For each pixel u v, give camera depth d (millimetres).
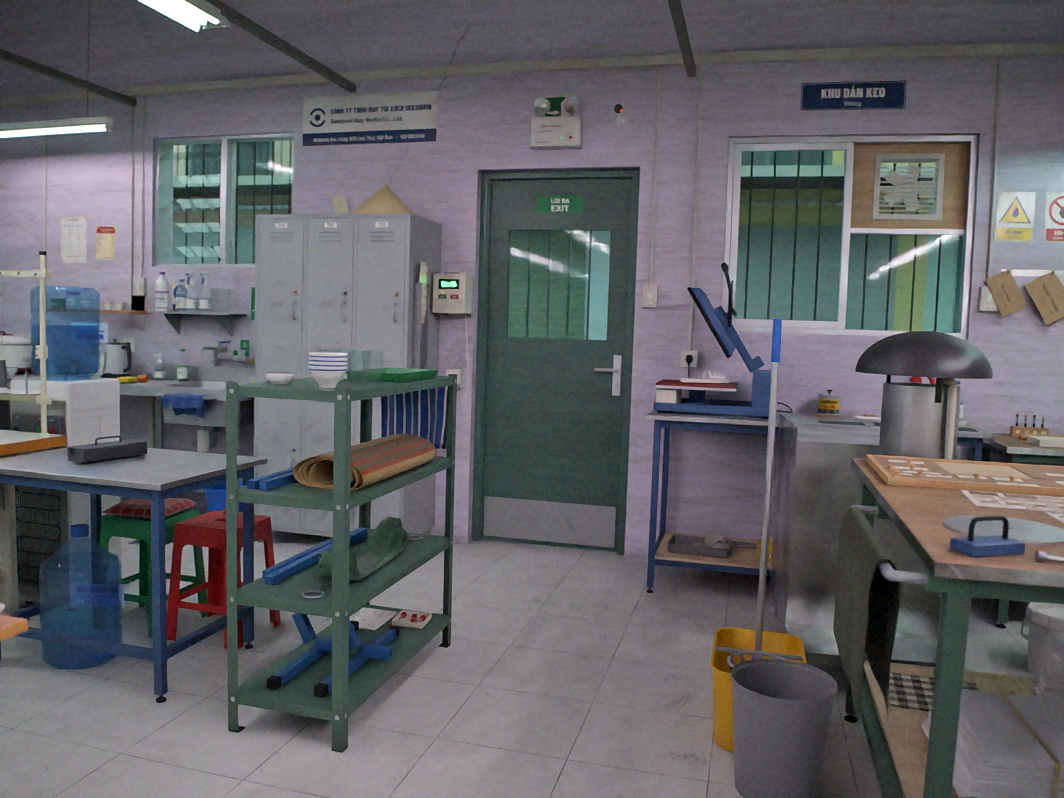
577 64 4441
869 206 4219
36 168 5438
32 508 3400
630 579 4202
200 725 2514
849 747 2503
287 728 2522
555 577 4198
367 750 2410
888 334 4187
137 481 2583
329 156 4880
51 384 3351
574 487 4734
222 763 2299
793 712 2100
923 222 4157
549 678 2967
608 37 4418
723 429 3850
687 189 4367
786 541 3253
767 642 2784
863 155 4209
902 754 2060
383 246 4338
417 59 4701
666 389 4021
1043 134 3913
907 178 4184
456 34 4633
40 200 5446
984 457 4008
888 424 2842
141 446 3041
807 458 3094
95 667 2895
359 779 2251
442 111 4683
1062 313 3909
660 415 3893
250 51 4970
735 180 4335
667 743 2510
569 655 3186
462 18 4618
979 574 1414
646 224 4434
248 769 2275
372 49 4767
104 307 5363
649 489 4524
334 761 2340
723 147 4305
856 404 4221
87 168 5330
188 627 3324
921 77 4037
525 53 4539
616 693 2858
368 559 2822
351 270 4394
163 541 2627
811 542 3113
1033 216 3948
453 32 4636
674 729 2603
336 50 4825
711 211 4343
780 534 3452
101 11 5230
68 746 2342
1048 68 3886
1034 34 3891
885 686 1676
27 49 5401
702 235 4363
